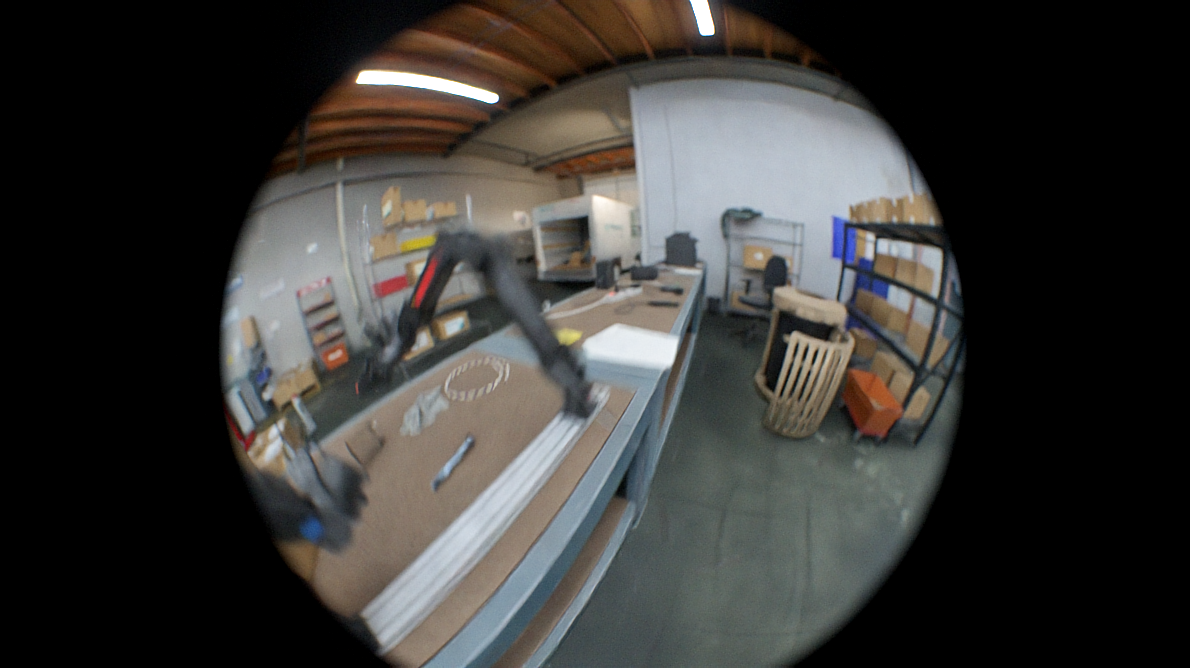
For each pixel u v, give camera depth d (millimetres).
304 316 2337
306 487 90
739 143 2430
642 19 875
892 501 447
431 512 292
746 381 1996
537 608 217
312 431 1361
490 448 443
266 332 1482
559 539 275
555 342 415
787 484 985
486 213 6221
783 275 2184
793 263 2656
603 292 1635
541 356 426
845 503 682
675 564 768
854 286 2315
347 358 3225
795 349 1452
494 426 504
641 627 510
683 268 2709
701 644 372
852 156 1335
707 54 1293
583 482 370
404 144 2996
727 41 852
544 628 393
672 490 1157
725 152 2634
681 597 610
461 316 3067
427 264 361
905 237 753
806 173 2075
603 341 882
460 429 493
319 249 2357
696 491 1122
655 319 1070
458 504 317
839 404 1421
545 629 390
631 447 492
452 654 84
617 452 427
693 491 1126
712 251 3566
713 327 3252
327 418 1631
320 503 93
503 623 150
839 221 2092
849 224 1462
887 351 1985
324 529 90
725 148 2596
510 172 6302
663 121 2791
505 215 6900
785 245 2861
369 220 3249
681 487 1165
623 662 359
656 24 941
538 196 7998
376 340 388
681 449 1421
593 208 4813
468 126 3372
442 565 192
